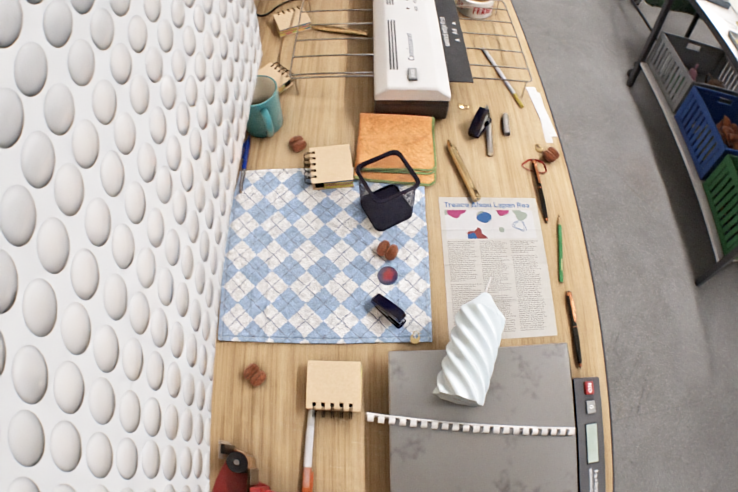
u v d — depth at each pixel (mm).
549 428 583
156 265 108
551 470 565
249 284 736
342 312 716
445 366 590
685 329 1561
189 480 113
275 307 719
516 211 800
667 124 2047
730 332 1542
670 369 1492
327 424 644
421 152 846
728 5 1333
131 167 95
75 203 74
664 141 1992
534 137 876
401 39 868
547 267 753
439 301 729
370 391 667
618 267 1687
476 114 850
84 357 74
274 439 632
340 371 659
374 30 909
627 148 1958
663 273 1673
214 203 153
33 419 55
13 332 54
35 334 60
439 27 951
